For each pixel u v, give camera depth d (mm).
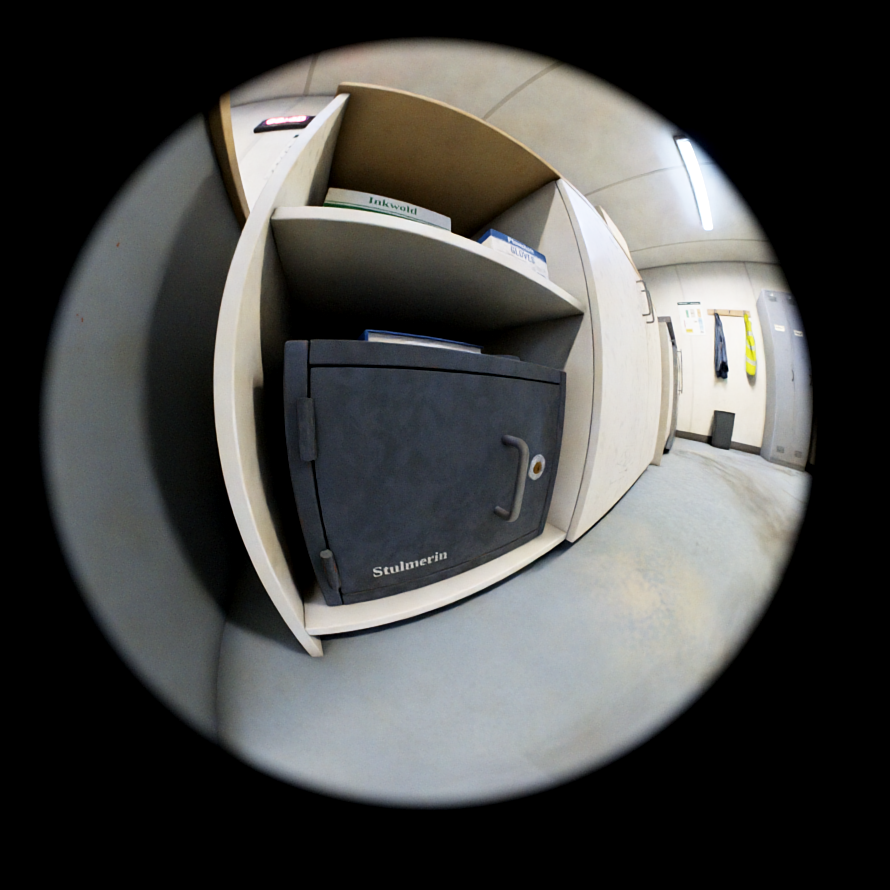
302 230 129
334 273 224
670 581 178
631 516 455
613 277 307
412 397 204
